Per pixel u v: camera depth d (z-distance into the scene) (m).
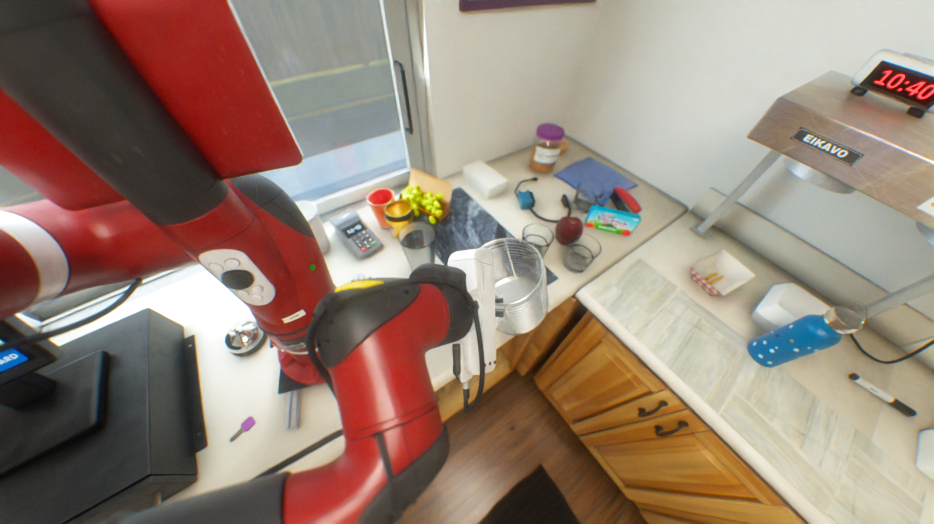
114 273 0.316
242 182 0.354
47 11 0.144
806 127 0.386
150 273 0.356
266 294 0.367
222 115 0.250
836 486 0.465
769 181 0.746
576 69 1.024
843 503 0.449
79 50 0.162
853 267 0.672
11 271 0.213
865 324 0.682
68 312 0.631
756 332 0.663
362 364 0.217
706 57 0.735
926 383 0.583
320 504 0.173
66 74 0.161
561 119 1.178
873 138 0.336
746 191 0.802
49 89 0.160
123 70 0.188
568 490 1.194
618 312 0.688
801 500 0.457
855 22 0.503
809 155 0.397
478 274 0.390
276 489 0.176
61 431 0.385
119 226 0.299
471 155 1.023
